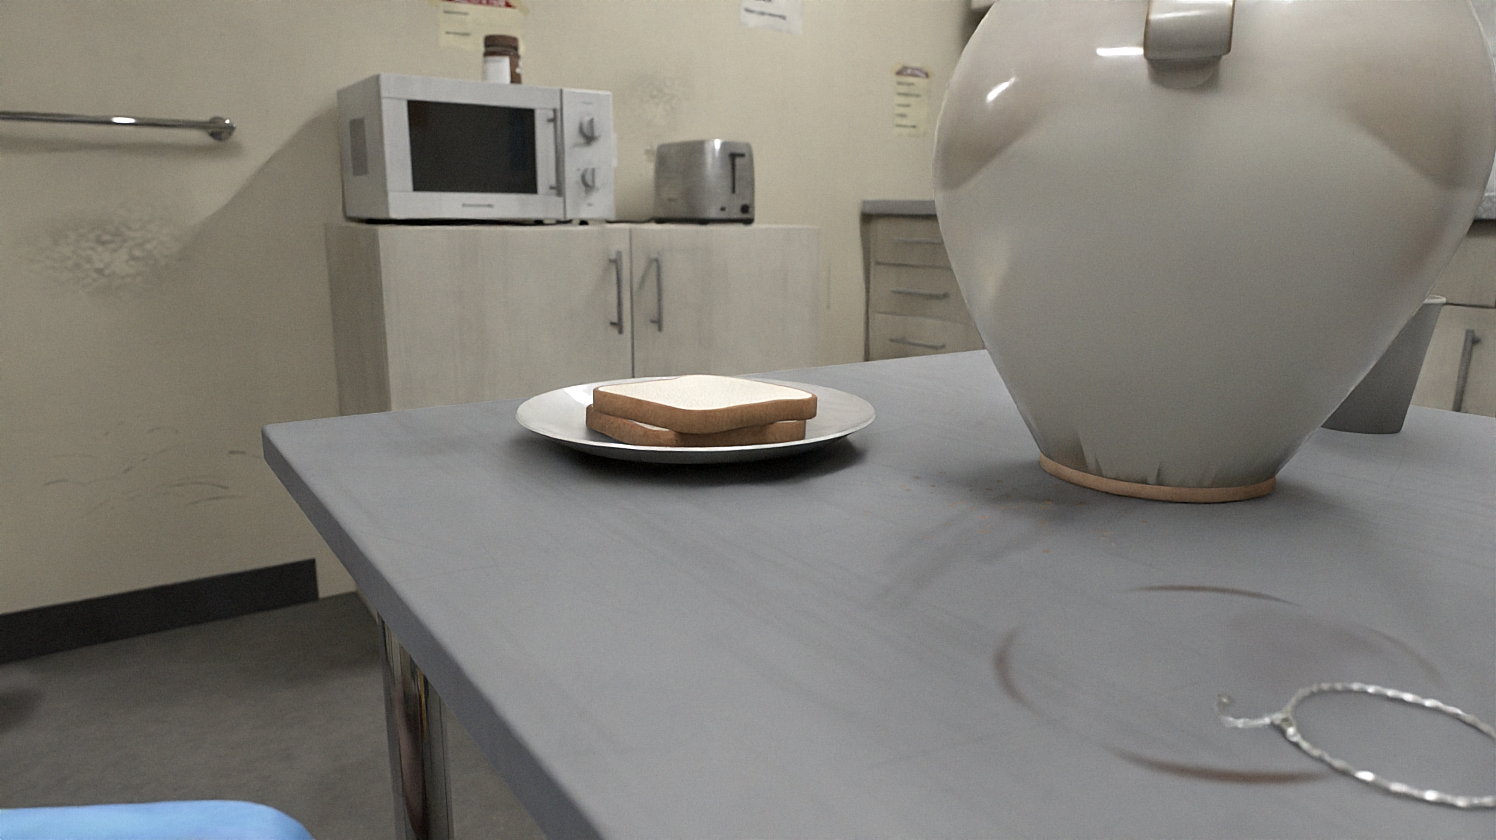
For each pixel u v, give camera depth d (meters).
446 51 2.132
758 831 0.223
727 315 2.140
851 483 0.512
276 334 2.044
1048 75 0.418
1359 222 0.388
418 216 1.792
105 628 1.955
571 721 0.271
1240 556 0.407
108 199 1.836
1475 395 1.669
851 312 2.935
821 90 2.720
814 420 0.619
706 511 0.462
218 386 2.000
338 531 0.449
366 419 0.657
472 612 0.344
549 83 2.276
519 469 0.534
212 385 1.994
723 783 0.242
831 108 2.751
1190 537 0.431
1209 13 0.360
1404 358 0.621
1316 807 0.234
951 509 0.468
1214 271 0.402
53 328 1.825
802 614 0.344
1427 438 0.628
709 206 2.188
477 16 2.154
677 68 2.456
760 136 2.634
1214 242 0.396
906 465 0.549
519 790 0.270
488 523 0.441
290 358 2.068
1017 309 0.468
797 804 0.234
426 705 0.648
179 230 1.910
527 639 0.322
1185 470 0.471
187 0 1.848
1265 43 0.376
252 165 1.961
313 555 2.171
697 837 0.221
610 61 2.351
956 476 0.527
